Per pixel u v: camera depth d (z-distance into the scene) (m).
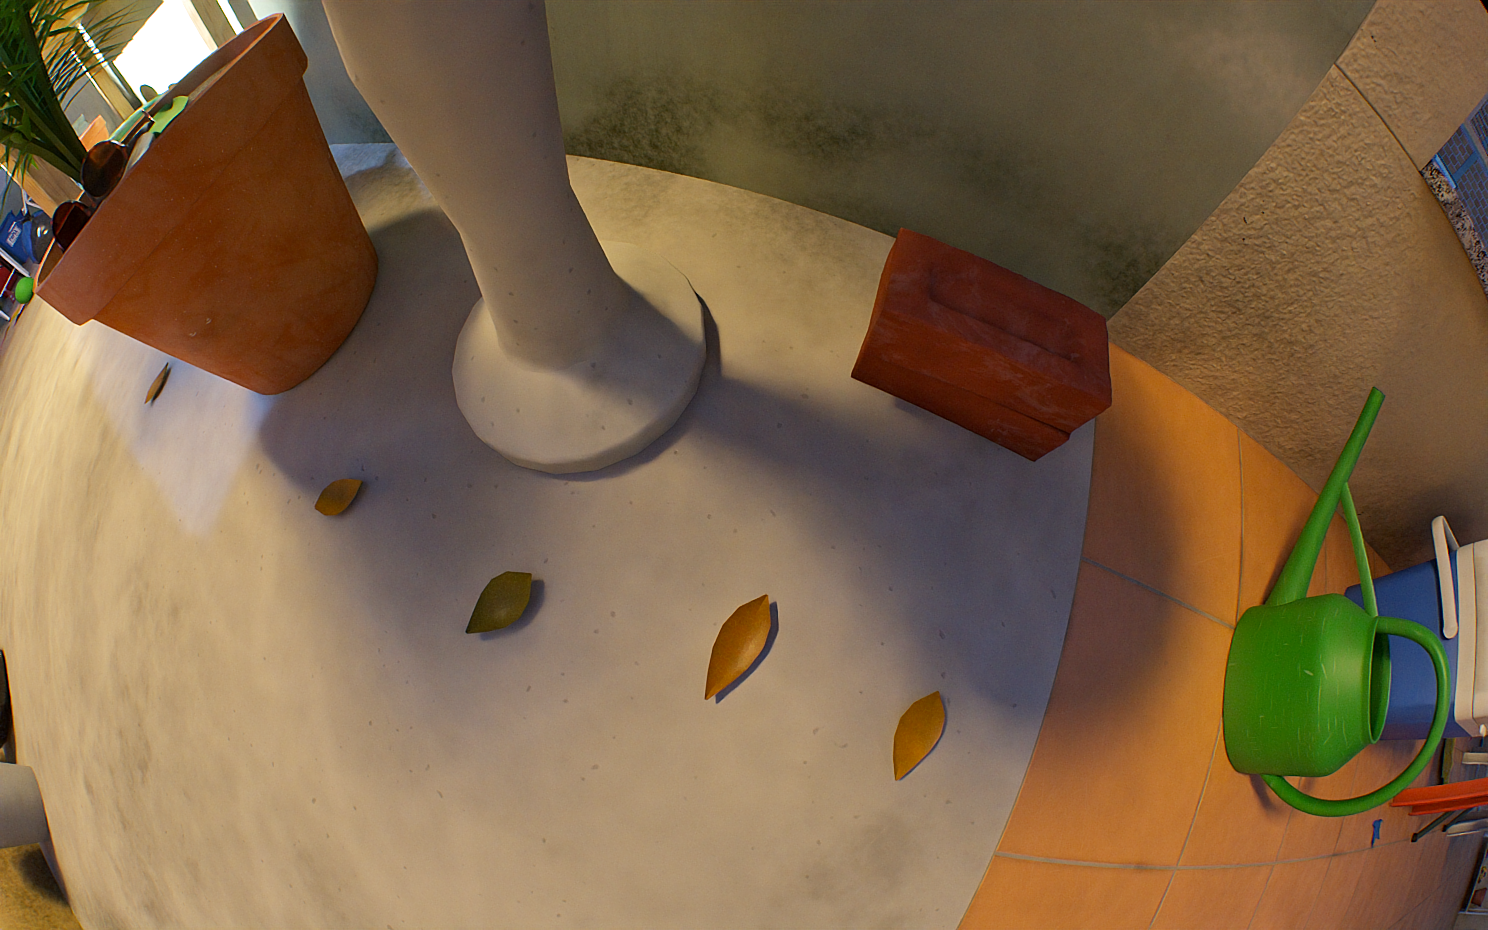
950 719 0.383
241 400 0.470
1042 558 0.426
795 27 0.336
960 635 0.405
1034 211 0.415
